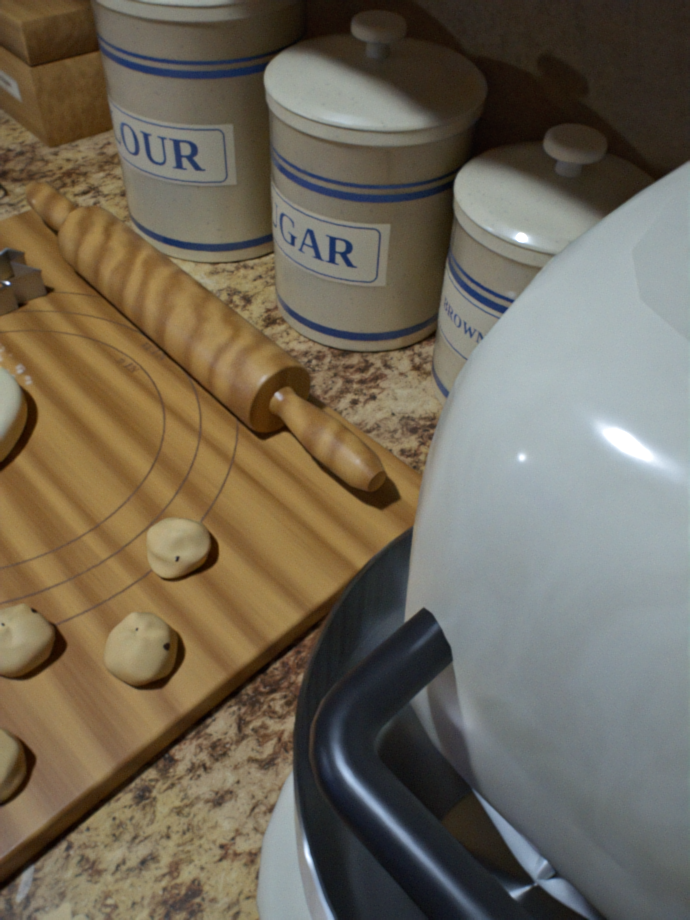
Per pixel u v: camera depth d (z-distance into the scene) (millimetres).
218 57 594
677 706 103
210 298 568
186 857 383
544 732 128
